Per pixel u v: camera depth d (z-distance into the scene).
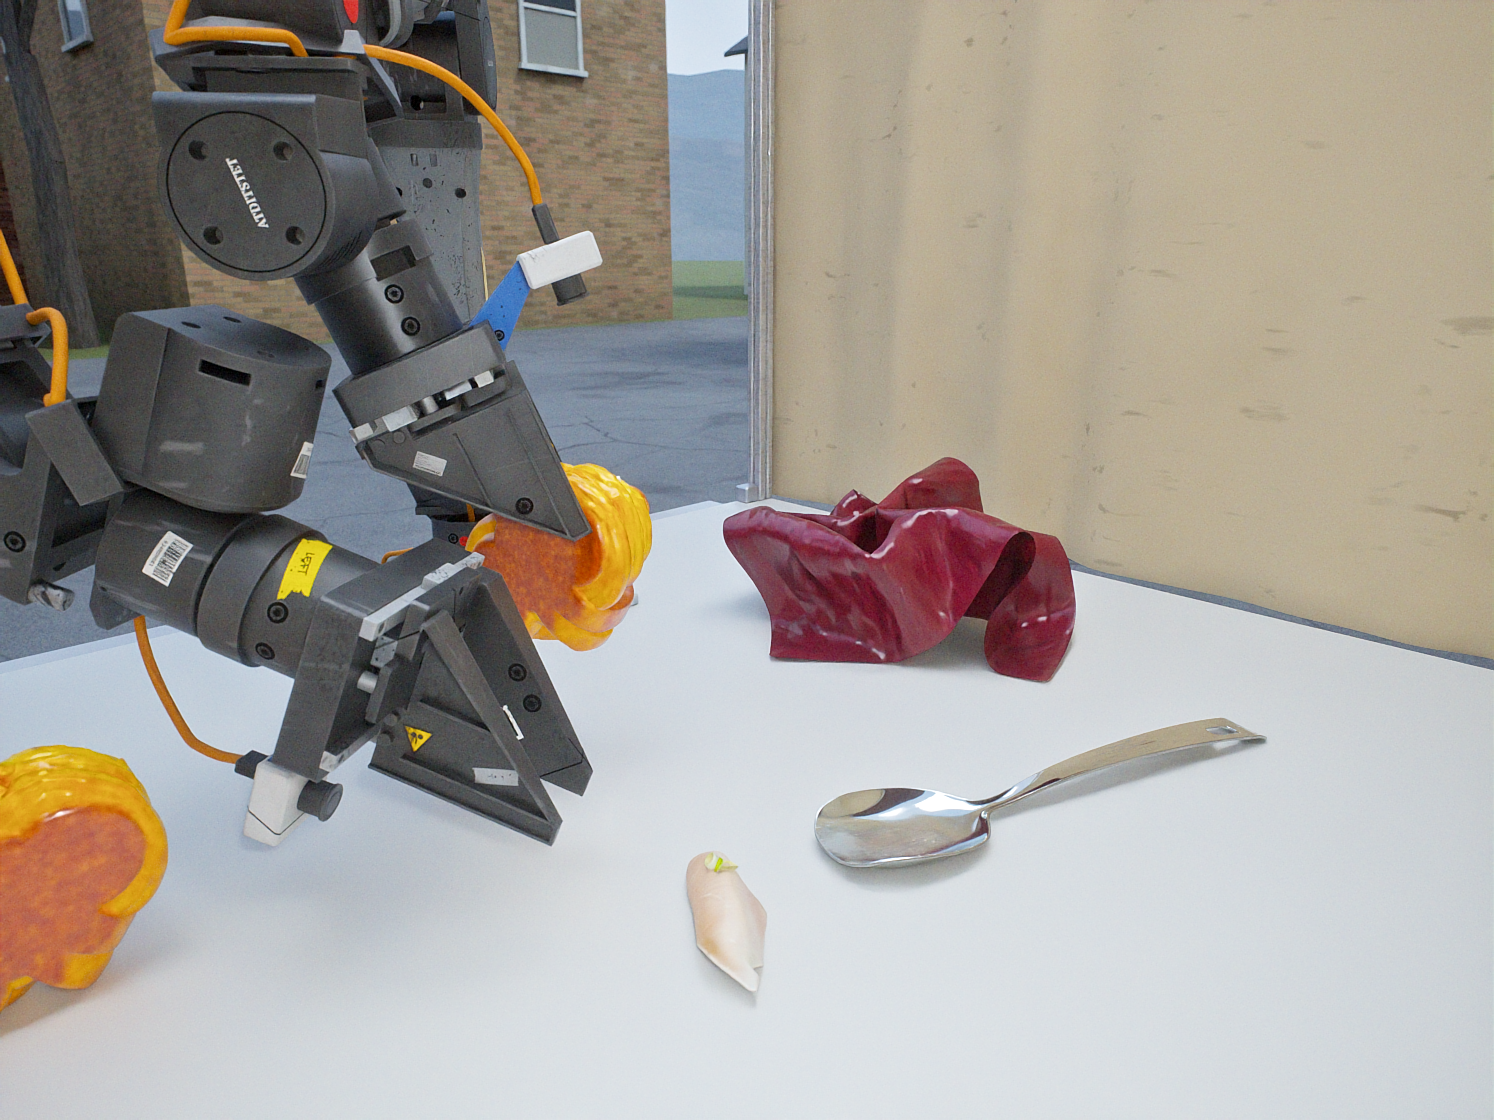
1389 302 0.690
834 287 1.040
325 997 0.381
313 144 0.353
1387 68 0.665
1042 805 0.512
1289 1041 0.360
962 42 0.878
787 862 0.465
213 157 0.351
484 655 0.427
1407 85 0.658
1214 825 0.495
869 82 0.953
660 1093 0.338
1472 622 0.696
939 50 0.890
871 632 0.694
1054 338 0.880
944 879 0.452
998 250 0.892
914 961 0.400
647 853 0.471
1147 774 0.542
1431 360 0.677
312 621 0.356
